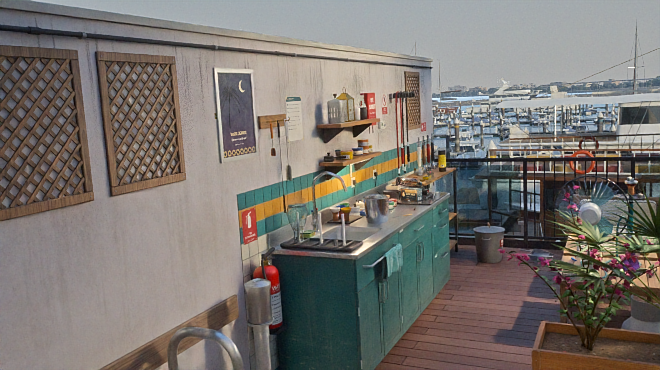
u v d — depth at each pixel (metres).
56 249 2.333
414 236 4.543
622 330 3.126
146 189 2.780
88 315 2.479
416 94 6.538
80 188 2.426
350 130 4.931
